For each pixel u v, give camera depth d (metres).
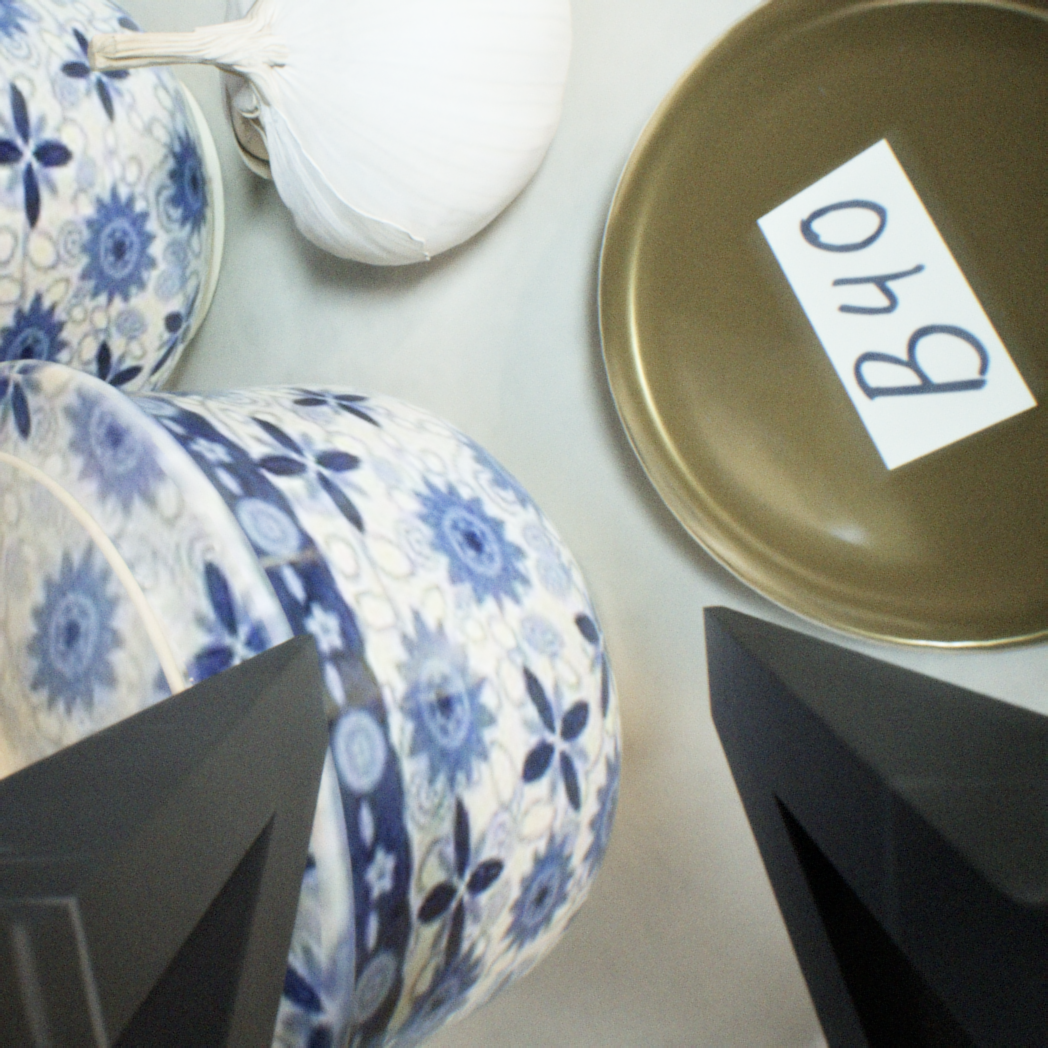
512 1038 0.233
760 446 0.175
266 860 0.103
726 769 0.196
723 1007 0.200
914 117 0.156
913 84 0.156
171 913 0.085
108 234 0.237
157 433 0.161
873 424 0.162
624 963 0.213
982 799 0.070
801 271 0.168
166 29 0.284
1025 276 0.149
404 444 0.191
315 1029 0.145
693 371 0.181
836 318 0.165
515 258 0.218
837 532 0.168
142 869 0.081
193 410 0.183
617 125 0.201
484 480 0.192
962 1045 0.082
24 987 0.066
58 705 0.164
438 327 0.232
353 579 0.164
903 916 0.074
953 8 0.152
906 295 0.158
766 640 0.102
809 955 0.094
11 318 0.229
